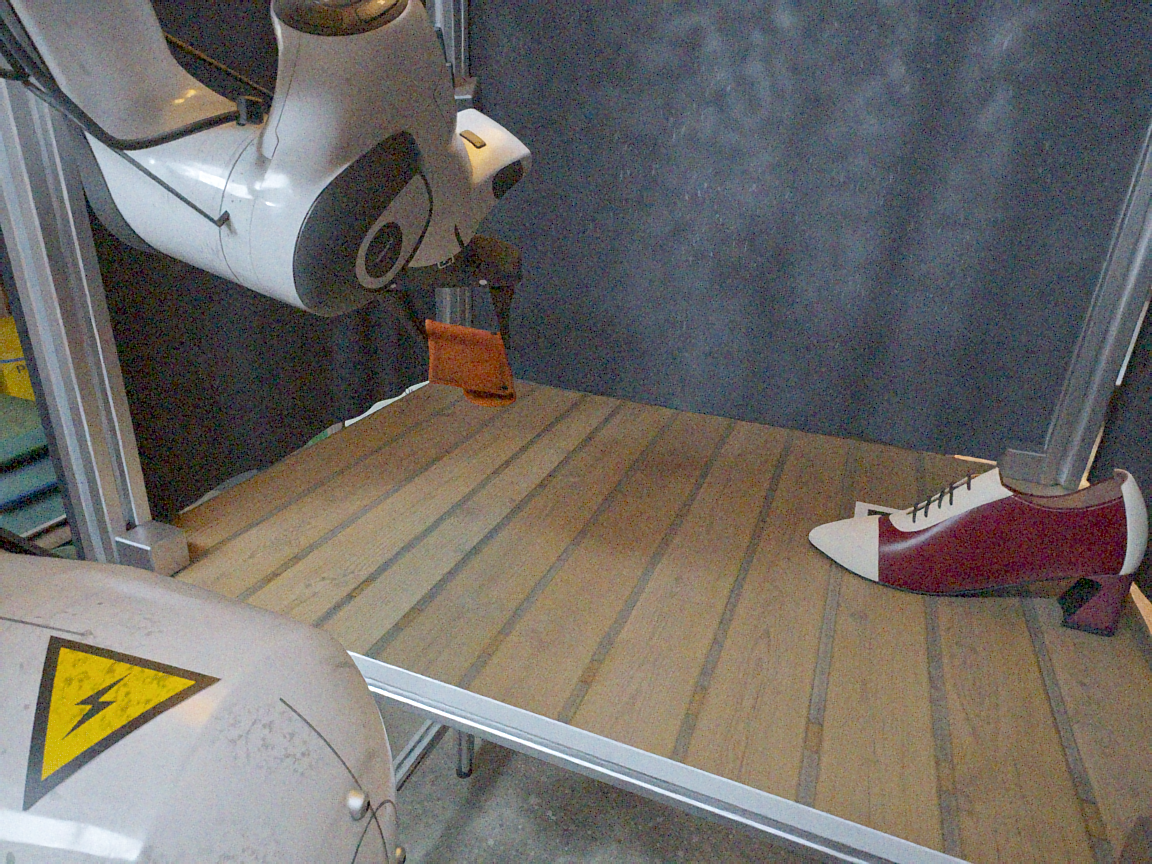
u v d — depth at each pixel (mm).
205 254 405
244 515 738
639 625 599
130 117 386
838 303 929
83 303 571
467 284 591
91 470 601
